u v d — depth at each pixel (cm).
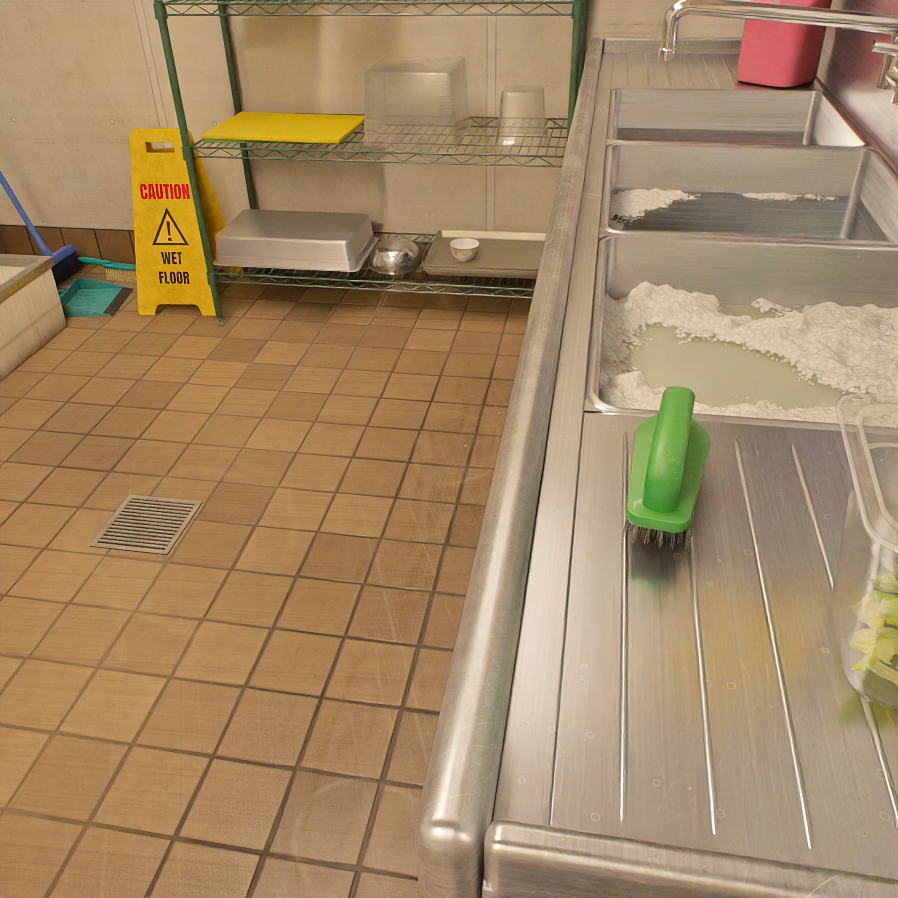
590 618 59.3
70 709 161.8
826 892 39.4
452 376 264.3
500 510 63.4
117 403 255.7
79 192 331.7
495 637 53.1
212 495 216.5
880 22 120.0
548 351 84.5
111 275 333.0
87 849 138.2
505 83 280.8
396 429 239.6
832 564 63.2
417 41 278.3
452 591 185.4
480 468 223.4
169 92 302.8
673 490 61.6
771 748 50.3
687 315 115.9
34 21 297.1
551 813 47.2
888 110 150.0
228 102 301.0
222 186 319.5
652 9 261.0
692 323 115.4
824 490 70.7
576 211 120.5
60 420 248.2
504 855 41.7
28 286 276.7
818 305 118.0
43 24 297.1
